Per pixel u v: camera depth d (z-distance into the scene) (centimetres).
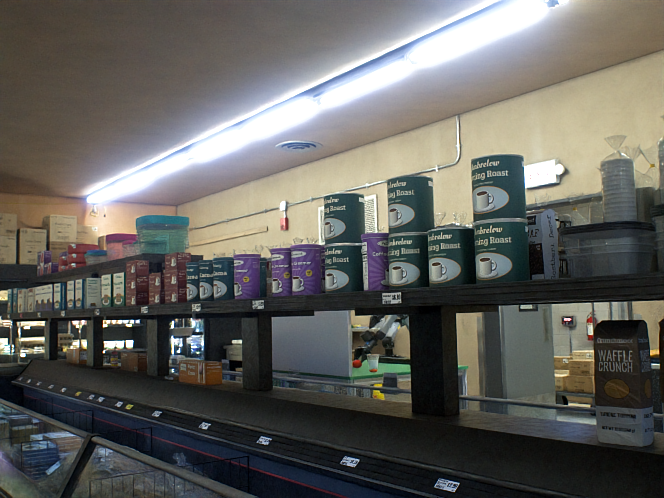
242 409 288.8
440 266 177.5
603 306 1187.2
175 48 498.5
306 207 889.0
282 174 936.5
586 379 818.2
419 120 703.2
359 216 216.3
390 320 526.4
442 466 193.4
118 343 1044.2
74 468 229.1
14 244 944.7
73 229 997.2
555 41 501.0
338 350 453.9
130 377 398.8
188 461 322.2
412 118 695.3
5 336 995.5
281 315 322.3
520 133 625.0
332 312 460.5
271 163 886.5
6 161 834.9
